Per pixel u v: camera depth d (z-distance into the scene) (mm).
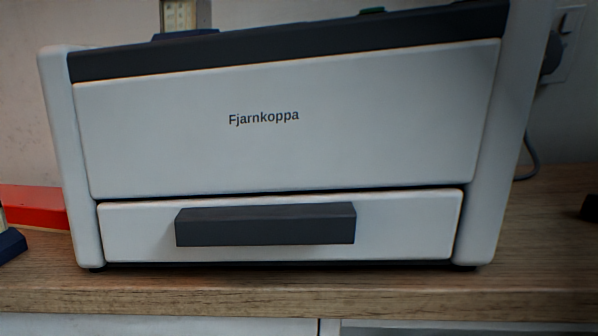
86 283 454
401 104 341
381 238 385
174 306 435
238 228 373
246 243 377
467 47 317
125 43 737
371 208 376
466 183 362
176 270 461
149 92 374
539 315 367
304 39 336
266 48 344
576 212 494
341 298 396
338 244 395
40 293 461
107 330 490
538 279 372
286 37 338
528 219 490
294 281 413
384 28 323
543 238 442
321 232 360
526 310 367
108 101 384
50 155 852
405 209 371
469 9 309
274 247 409
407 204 369
